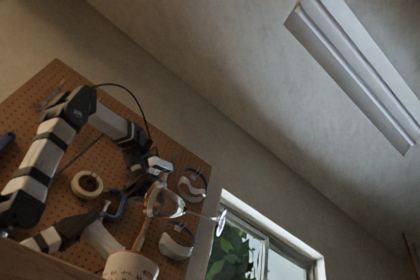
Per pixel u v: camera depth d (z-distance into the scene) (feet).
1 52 4.365
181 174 5.381
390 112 6.682
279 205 7.492
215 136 7.023
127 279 1.981
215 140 6.947
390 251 11.184
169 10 6.272
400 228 10.546
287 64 6.969
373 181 9.194
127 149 3.320
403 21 6.391
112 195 4.409
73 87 4.847
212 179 6.220
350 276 8.235
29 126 4.054
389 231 10.648
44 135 2.331
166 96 6.485
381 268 9.898
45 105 4.361
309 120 7.884
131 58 6.291
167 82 6.748
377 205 9.839
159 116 6.029
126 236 4.254
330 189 9.405
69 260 3.612
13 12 4.834
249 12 6.292
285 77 7.163
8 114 3.939
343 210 9.991
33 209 2.059
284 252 7.489
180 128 6.297
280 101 7.550
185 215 5.174
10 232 2.008
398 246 11.177
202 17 6.354
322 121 7.902
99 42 5.862
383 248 10.851
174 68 7.035
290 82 7.240
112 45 6.079
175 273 4.507
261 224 6.999
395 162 8.737
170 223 4.879
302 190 8.708
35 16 5.097
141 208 4.640
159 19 6.380
